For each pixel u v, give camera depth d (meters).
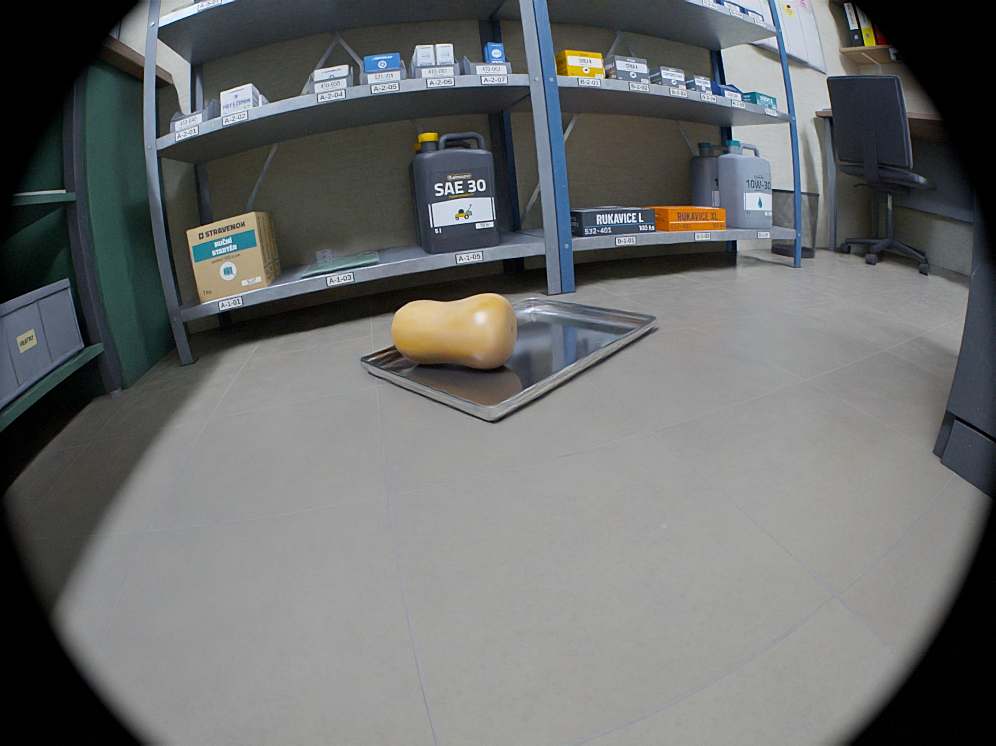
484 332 0.664
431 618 0.298
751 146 1.252
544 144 1.022
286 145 1.191
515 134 1.376
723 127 1.537
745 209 1.263
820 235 1.897
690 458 0.451
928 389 0.481
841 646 0.200
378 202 1.343
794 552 0.298
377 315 1.156
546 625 0.285
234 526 0.401
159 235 0.833
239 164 1.165
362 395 0.688
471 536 0.382
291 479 0.482
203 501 0.441
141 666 0.218
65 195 0.571
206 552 0.360
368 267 1.022
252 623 0.285
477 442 0.531
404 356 0.762
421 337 0.716
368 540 0.384
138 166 0.905
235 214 1.218
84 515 0.394
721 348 0.728
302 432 0.589
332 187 1.284
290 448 0.550
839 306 0.917
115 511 0.410
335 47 1.111
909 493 0.310
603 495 0.416
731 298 1.026
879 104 1.127
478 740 0.202
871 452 0.389
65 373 0.590
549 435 0.530
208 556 0.355
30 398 0.466
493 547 0.367
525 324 0.945
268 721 0.203
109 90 0.662
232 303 0.951
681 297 1.060
